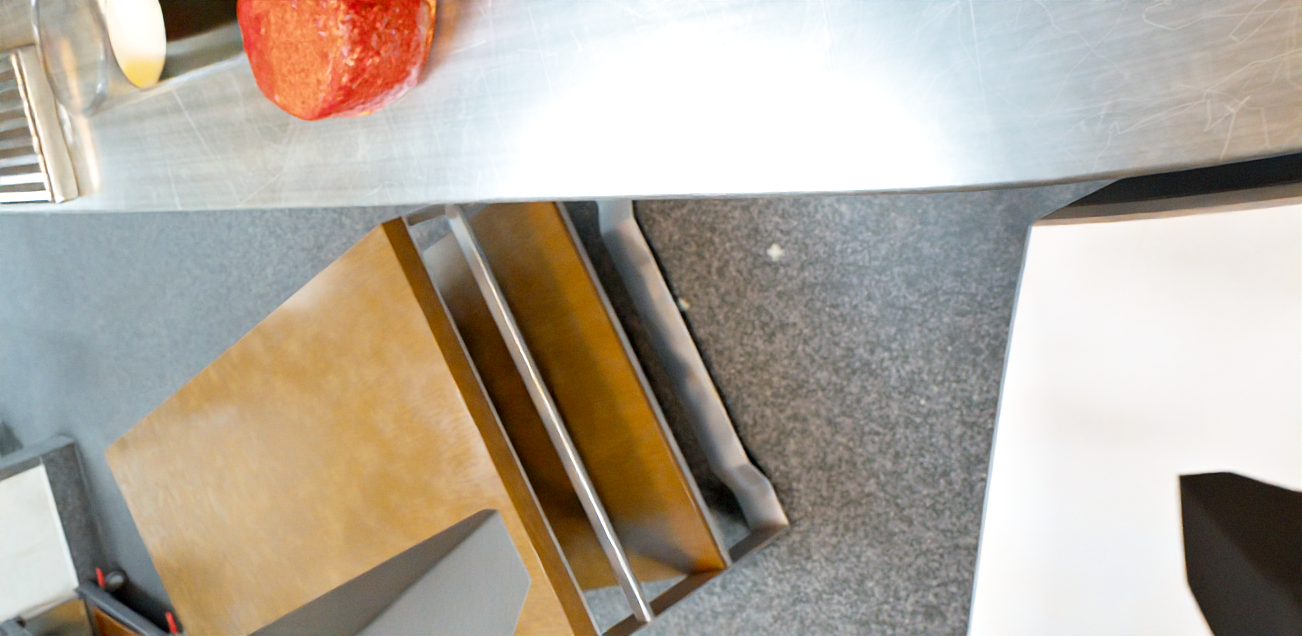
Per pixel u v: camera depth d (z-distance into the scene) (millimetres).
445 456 1278
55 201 852
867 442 1257
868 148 332
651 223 1400
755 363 1346
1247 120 274
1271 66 270
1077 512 319
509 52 438
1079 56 287
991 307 1091
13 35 847
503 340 1498
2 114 922
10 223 3458
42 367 3740
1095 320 298
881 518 1278
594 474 1447
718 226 1318
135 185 766
